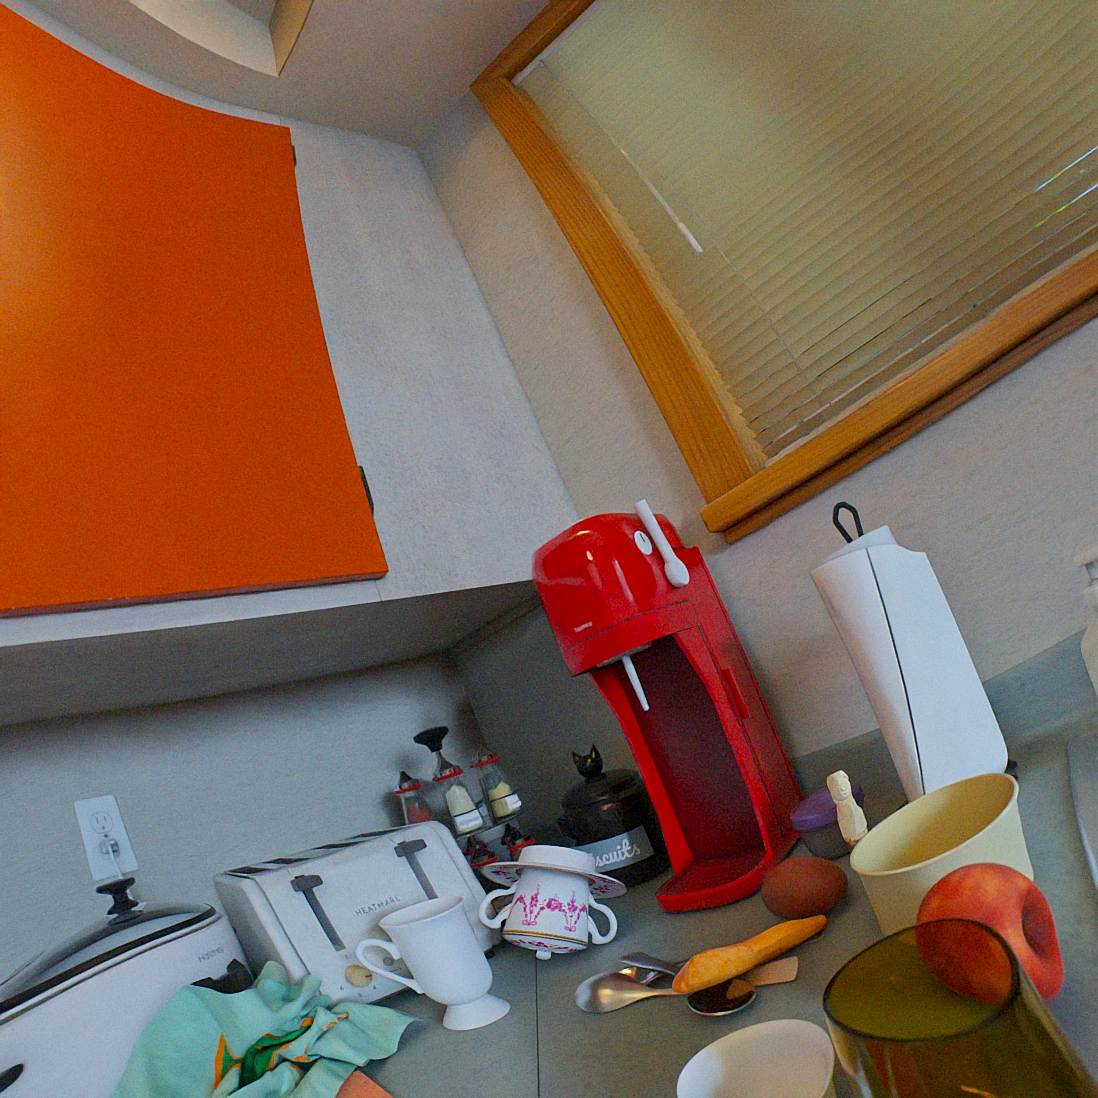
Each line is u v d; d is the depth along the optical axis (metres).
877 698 0.491
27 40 0.590
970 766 0.434
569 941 0.518
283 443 0.633
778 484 0.690
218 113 0.780
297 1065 0.351
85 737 0.648
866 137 0.595
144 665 0.588
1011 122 0.477
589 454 0.923
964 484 0.570
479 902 0.622
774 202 0.703
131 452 0.499
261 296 0.695
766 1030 0.225
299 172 0.885
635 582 0.627
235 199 0.729
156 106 0.688
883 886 0.311
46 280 0.475
